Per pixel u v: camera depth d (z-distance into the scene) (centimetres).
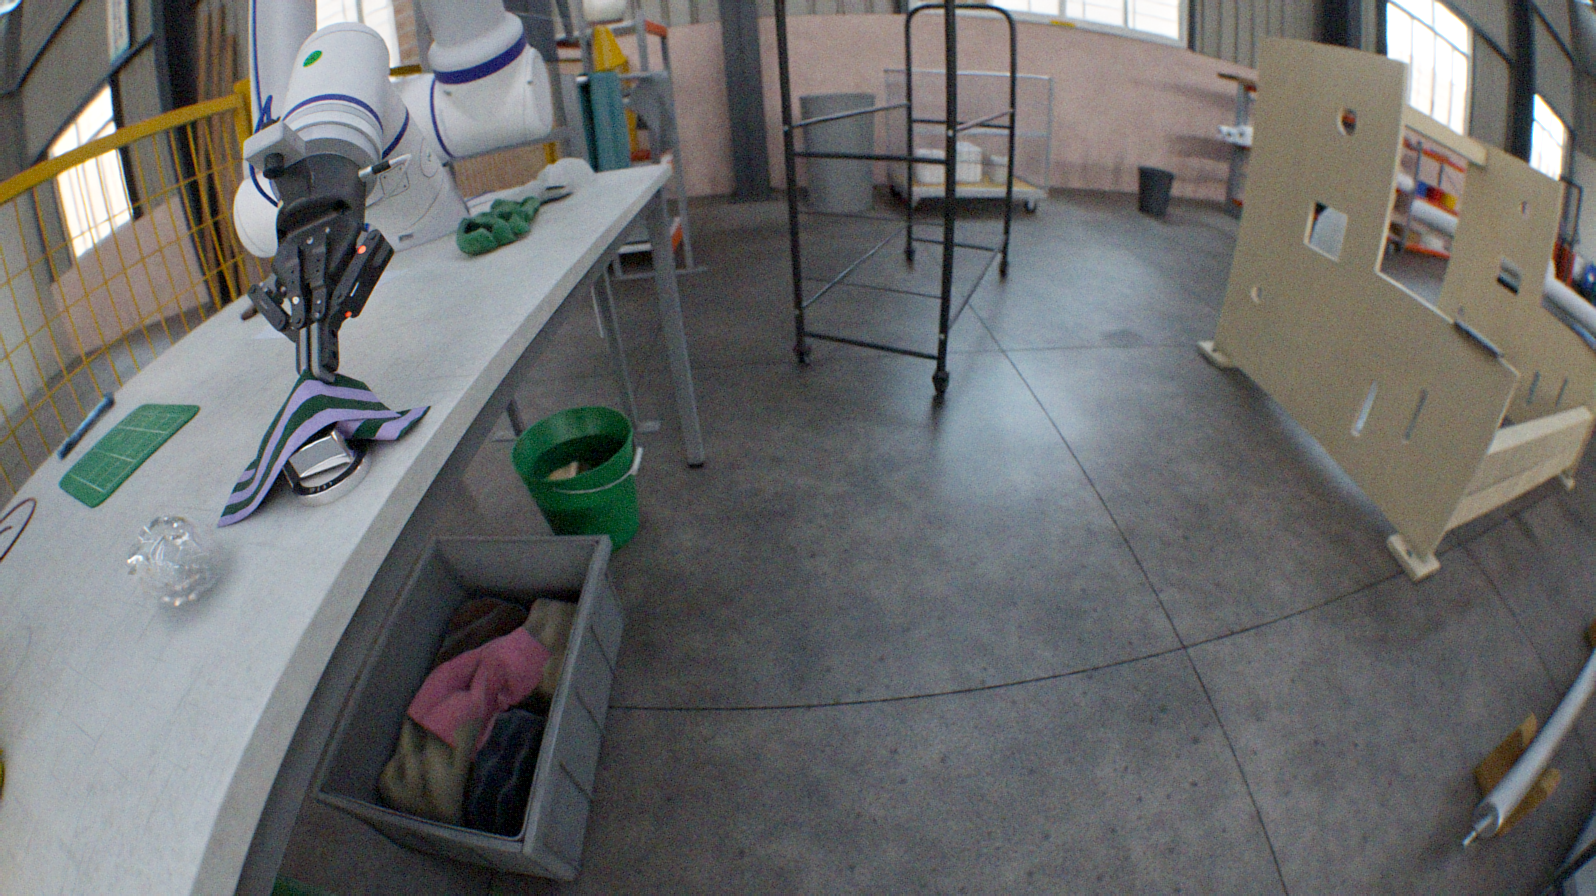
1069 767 81.0
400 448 33.0
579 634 87.4
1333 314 126.4
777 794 83.8
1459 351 77.4
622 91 276.9
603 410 137.6
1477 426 72.4
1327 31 327.5
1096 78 397.6
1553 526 77.3
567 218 82.9
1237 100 352.2
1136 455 148.1
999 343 208.4
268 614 21.2
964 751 87.1
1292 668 84.4
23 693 11.3
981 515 135.2
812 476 152.4
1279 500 124.8
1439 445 86.4
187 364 55.3
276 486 30.2
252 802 14.3
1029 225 344.0
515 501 150.6
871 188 378.6
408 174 47.3
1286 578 103.5
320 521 27.2
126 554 23.8
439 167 52.6
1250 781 68.7
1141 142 424.9
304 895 37.2
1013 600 113.2
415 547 35.2
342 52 34.1
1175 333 210.3
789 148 160.6
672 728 95.1
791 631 112.3
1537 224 91.6
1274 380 158.9
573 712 82.9
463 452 43.0
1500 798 26.8
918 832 76.0
